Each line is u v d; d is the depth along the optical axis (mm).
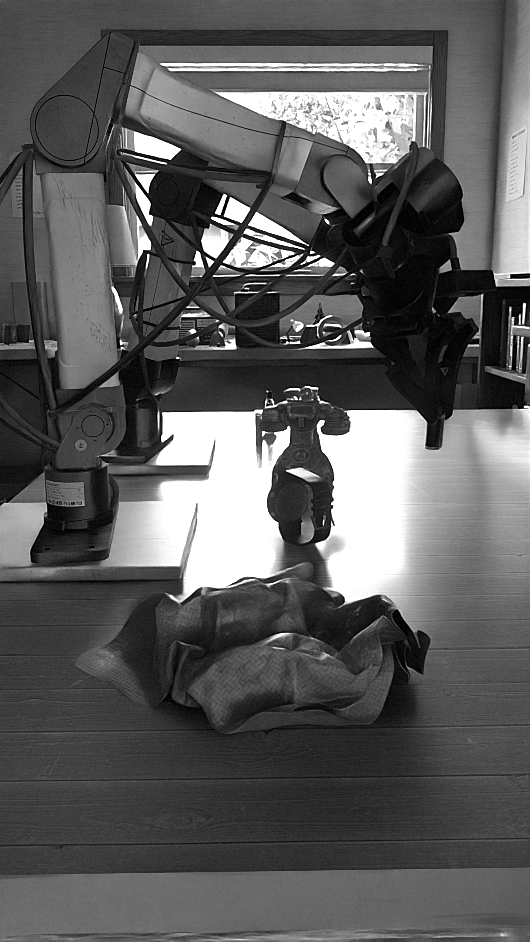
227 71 3461
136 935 374
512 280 2520
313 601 568
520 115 3314
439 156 3589
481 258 3709
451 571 729
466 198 3649
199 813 395
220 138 741
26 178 699
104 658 532
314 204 784
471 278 937
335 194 756
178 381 3779
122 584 705
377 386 3821
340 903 359
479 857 363
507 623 615
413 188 785
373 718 471
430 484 1054
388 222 770
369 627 478
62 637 598
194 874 356
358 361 3037
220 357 2988
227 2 3435
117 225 2989
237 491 1027
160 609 532
